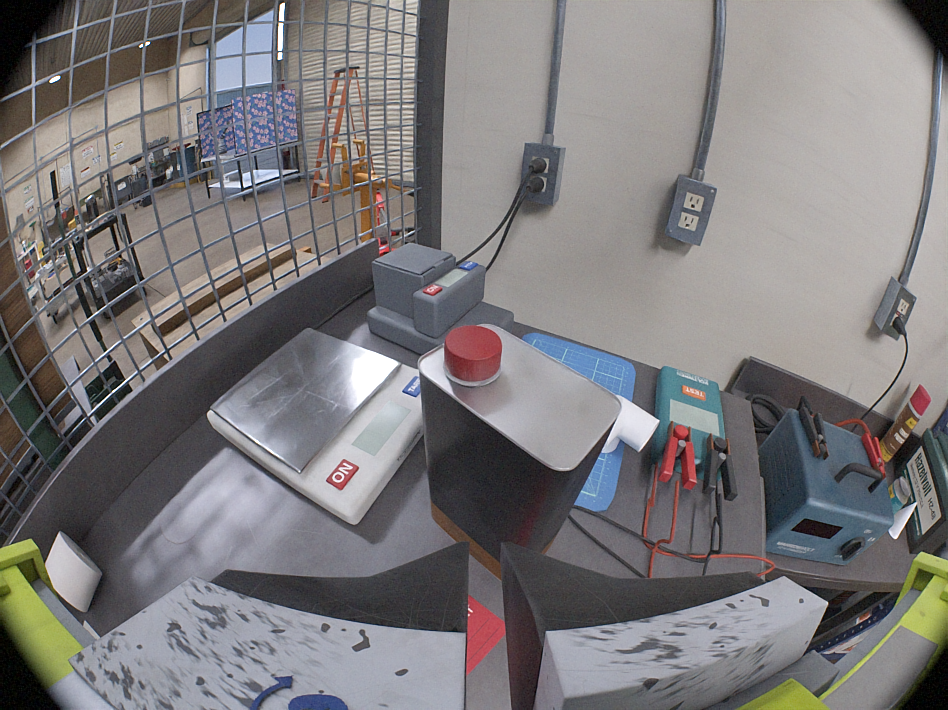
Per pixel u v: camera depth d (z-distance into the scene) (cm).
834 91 29.8
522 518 19.8
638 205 64.7
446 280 48.3
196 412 37.7
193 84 542.5
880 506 28.0
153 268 278.6
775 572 38.8
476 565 28.9
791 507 35.7
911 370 43.6
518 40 54.5
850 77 24.9
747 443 40.5
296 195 464.4
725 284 64.3
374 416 37.6
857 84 24.6
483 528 24.6
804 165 43.0
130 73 425.1
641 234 67.7
